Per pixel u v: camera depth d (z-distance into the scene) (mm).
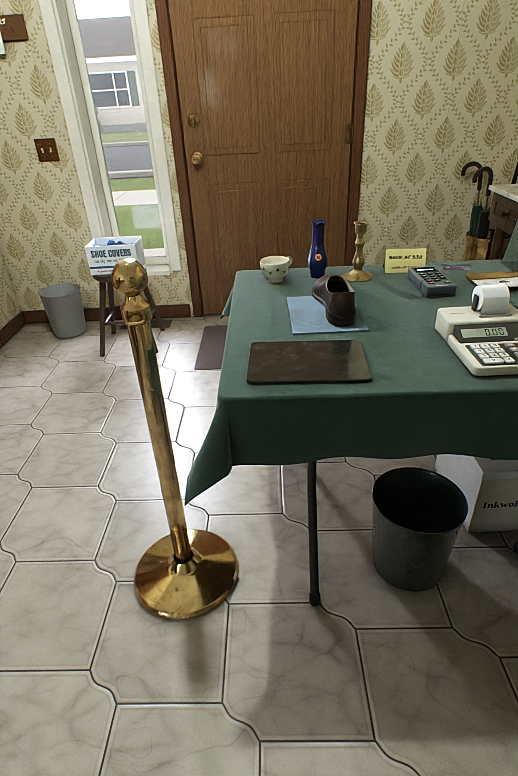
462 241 2838
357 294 1317
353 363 971
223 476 939
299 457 962
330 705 1112
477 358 930
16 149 2612
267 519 1606
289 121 2514
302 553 1481
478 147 2572
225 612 1325
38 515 1673
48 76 2430
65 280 3006
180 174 2653
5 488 1801
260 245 2866
